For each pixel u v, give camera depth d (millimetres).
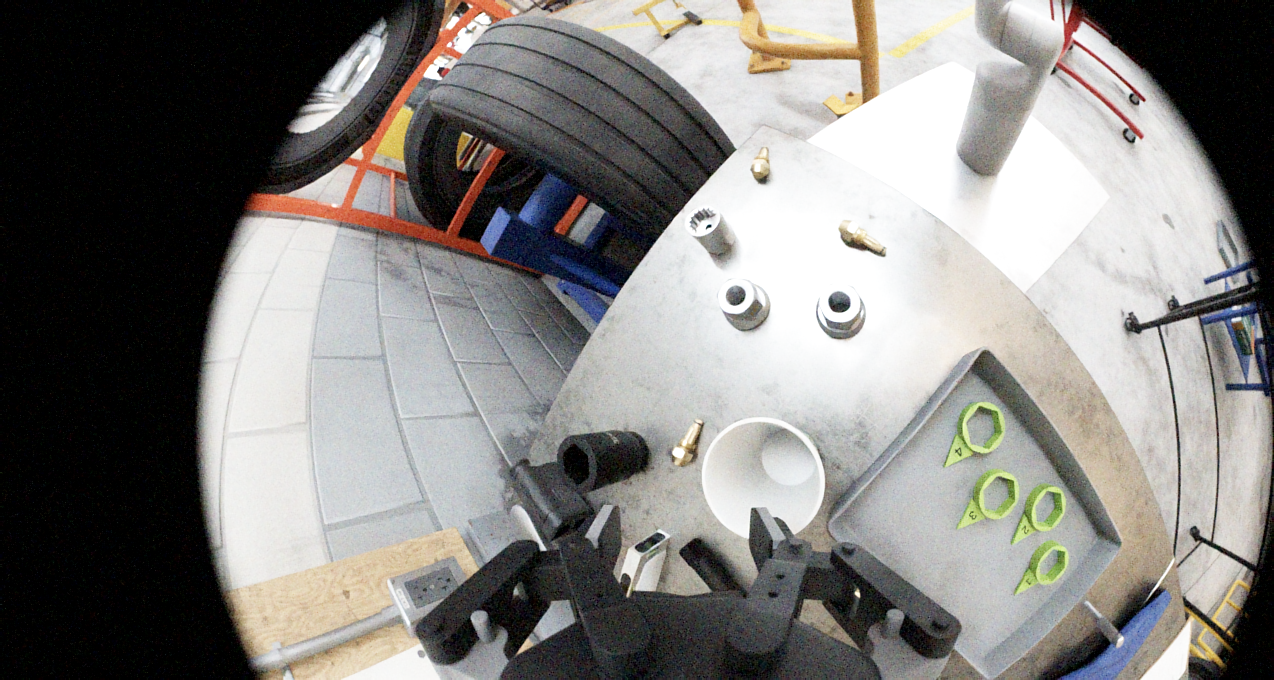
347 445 285
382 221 601
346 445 283
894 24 790
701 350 336
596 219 1442
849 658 61
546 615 381
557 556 102
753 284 293
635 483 373
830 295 260
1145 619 147
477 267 1106
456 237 978
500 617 69
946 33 693
